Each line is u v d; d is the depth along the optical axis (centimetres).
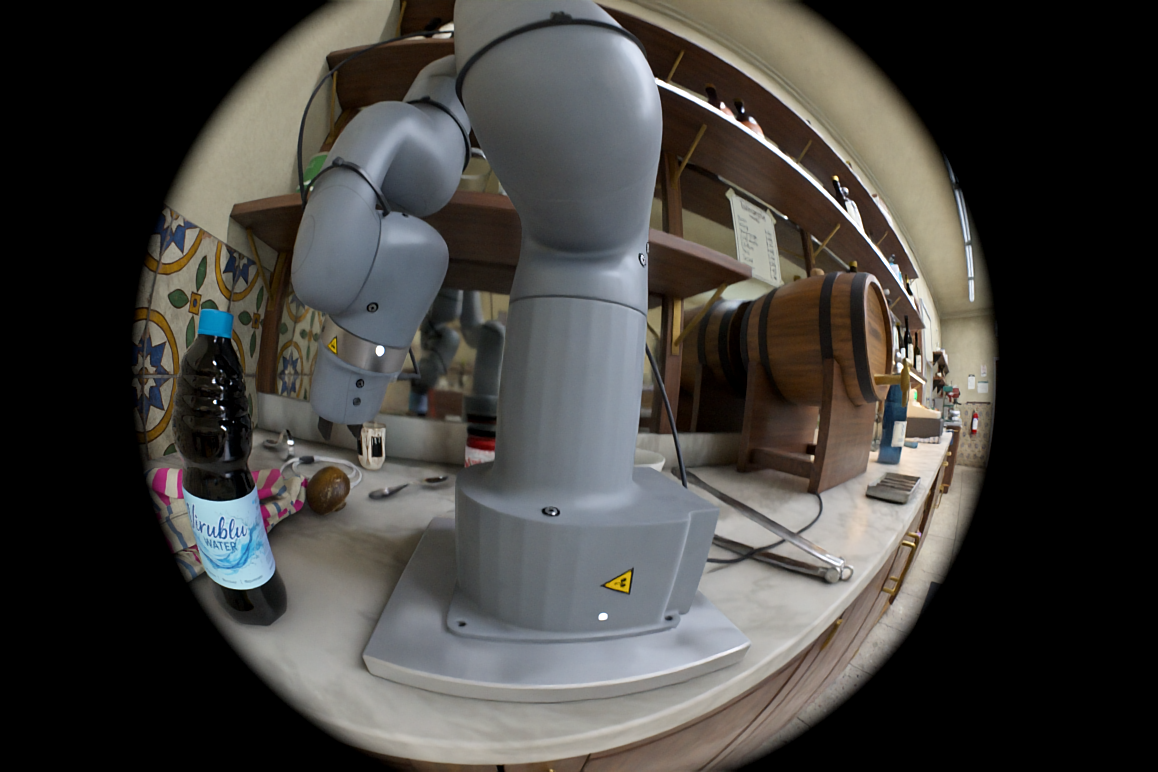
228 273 27.3
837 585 14.7
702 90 69.5
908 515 20.7
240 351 34.6
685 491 18.7
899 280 91.1
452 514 32.6
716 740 12.9
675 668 10.0
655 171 12.9
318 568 14.9
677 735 10.6
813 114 108.7
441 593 15.6
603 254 17.7
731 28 76.4
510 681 9.2
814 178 92.9
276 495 18.4
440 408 53.6
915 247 180.0
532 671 10.1
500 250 49.0
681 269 48.8
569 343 15.7
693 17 76.5
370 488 33.9
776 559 22.1
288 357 44.9
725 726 12.7
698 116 50.1
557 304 16.0
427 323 53.1
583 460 15.6
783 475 55.2
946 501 123.6
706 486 31.8
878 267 81.2
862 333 36.5
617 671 10.3
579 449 15.6
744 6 56.1
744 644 10.6
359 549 20.0
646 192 13.8
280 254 42.2
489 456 44.3
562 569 13.1
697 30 82.9
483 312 55.8
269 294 40.5
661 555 13.7
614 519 14.1
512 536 13.5
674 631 13.3
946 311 256.5
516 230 41.4
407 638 10.5
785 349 53.7
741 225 73.6
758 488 47.9
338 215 13.8
